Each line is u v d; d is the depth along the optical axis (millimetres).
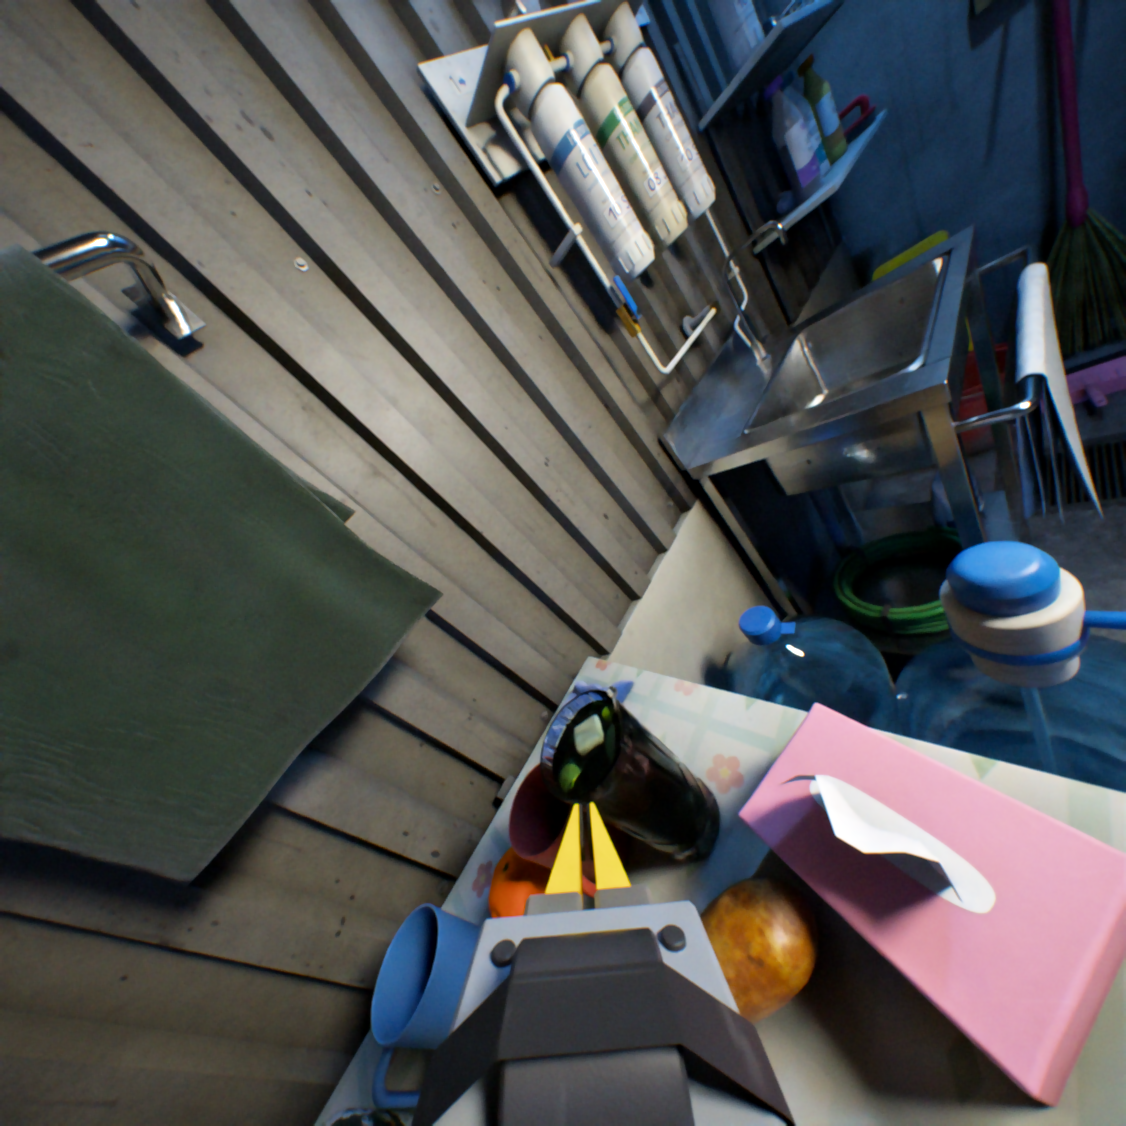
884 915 173
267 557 294
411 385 489
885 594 930
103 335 256
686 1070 64
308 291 429
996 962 147
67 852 236
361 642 330
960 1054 169
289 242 421
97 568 245
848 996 200
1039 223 1168
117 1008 321
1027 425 497
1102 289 1108
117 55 351
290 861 393
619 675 495
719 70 941
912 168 1214
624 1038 58
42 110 309
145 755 254
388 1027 289
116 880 310
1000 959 147
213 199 385
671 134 636
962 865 168
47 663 234
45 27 327
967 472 501
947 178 1194
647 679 456
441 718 468
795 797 227
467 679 511
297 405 417
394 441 453
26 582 228
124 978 324
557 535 609
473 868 438
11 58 301
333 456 434
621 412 681
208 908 341
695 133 864
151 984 333
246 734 290
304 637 304
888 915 173
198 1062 336
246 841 374
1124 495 960
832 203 1364
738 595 866
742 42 778
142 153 357
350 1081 360
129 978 326
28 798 226
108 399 255
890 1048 182
